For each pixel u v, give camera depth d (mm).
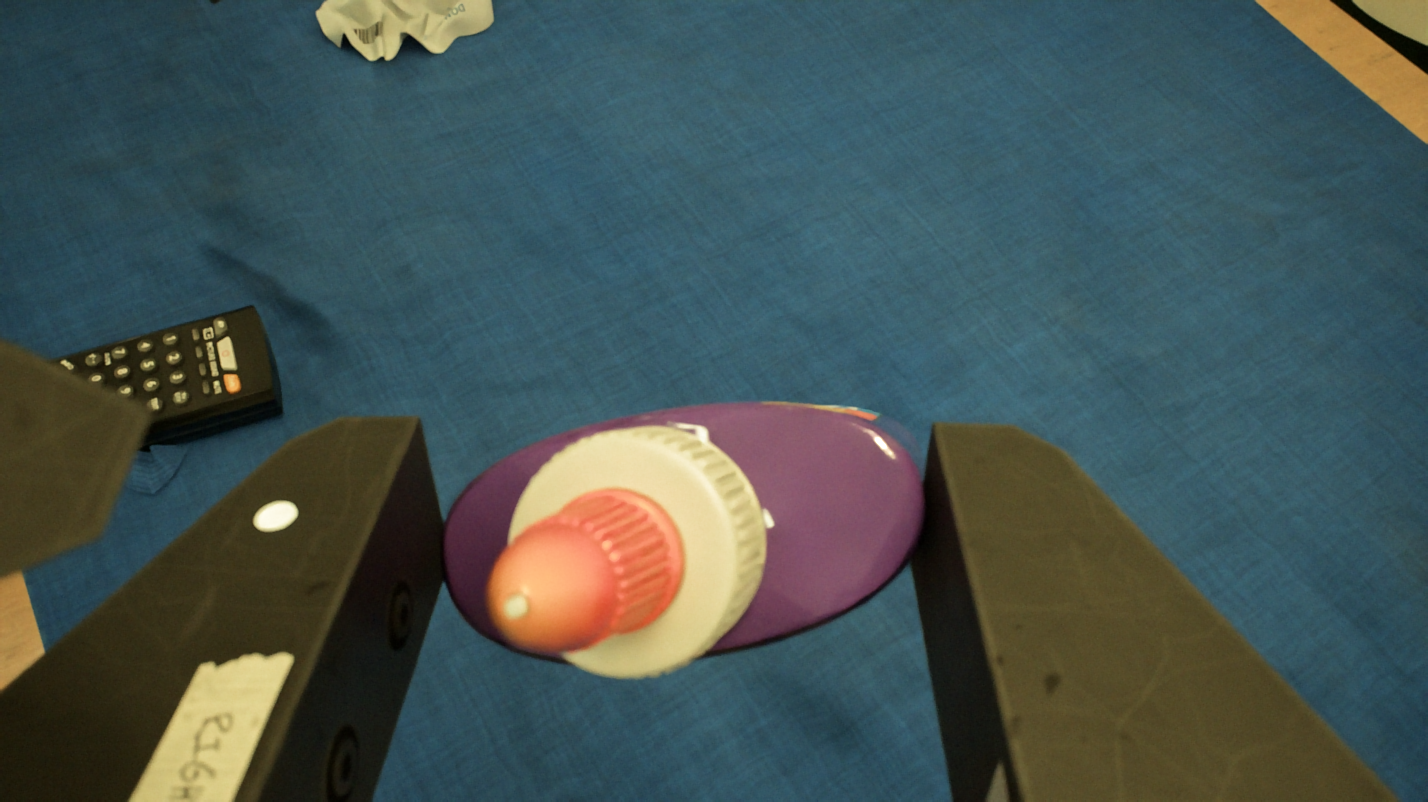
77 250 487
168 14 571
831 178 540
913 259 515
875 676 406
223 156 517
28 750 89
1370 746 404
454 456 443
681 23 594
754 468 122
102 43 558
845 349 485
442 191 517
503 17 585
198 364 435
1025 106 575
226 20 572
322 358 459
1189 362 492
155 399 424
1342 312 515
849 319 494
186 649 98
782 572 121
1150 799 84
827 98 570
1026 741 89
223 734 90
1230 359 495
